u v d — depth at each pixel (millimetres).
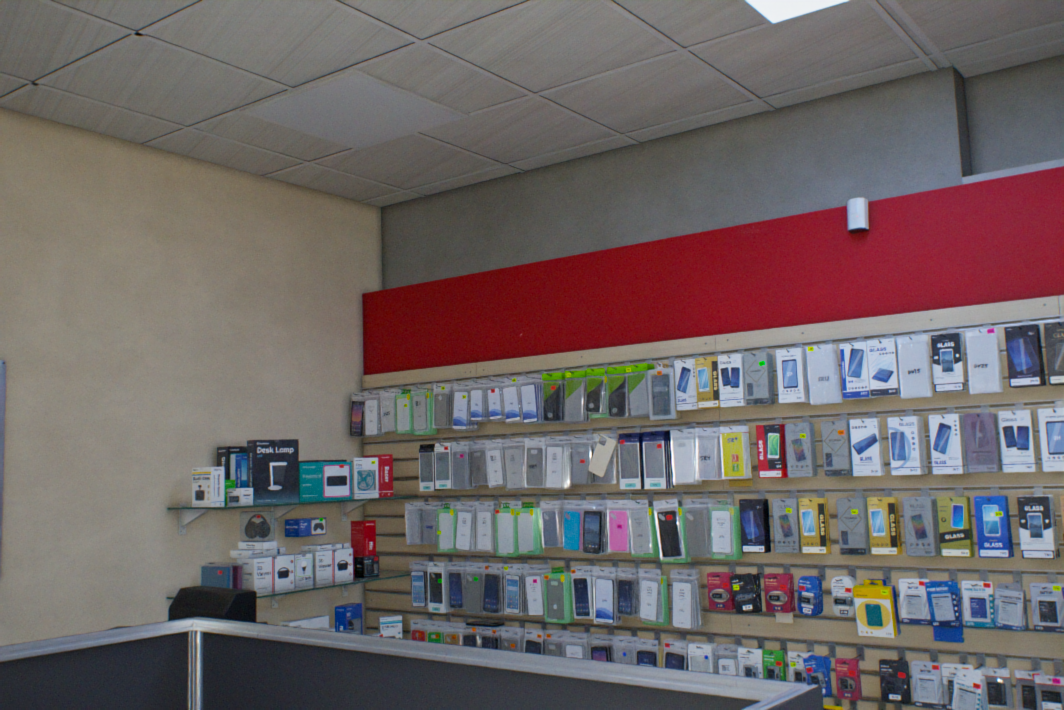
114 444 3851
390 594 4699
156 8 2907
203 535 4127
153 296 4047
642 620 3830
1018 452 3094
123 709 2583
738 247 3808
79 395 3757
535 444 4169
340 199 4927
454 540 4387
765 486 3655
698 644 3684
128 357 3933
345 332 4869
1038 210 3205
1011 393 3194
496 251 4680
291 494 4124
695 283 3904
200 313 4217
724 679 1744
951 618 3116
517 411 4228
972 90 3638
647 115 3933
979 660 3190
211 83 3470
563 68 3444
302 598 4505
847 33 3239
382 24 3055
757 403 3606
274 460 4099
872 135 3679
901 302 3436
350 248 4949
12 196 3626
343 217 4931
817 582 3368
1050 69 3491
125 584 3832
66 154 3807
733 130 4010
